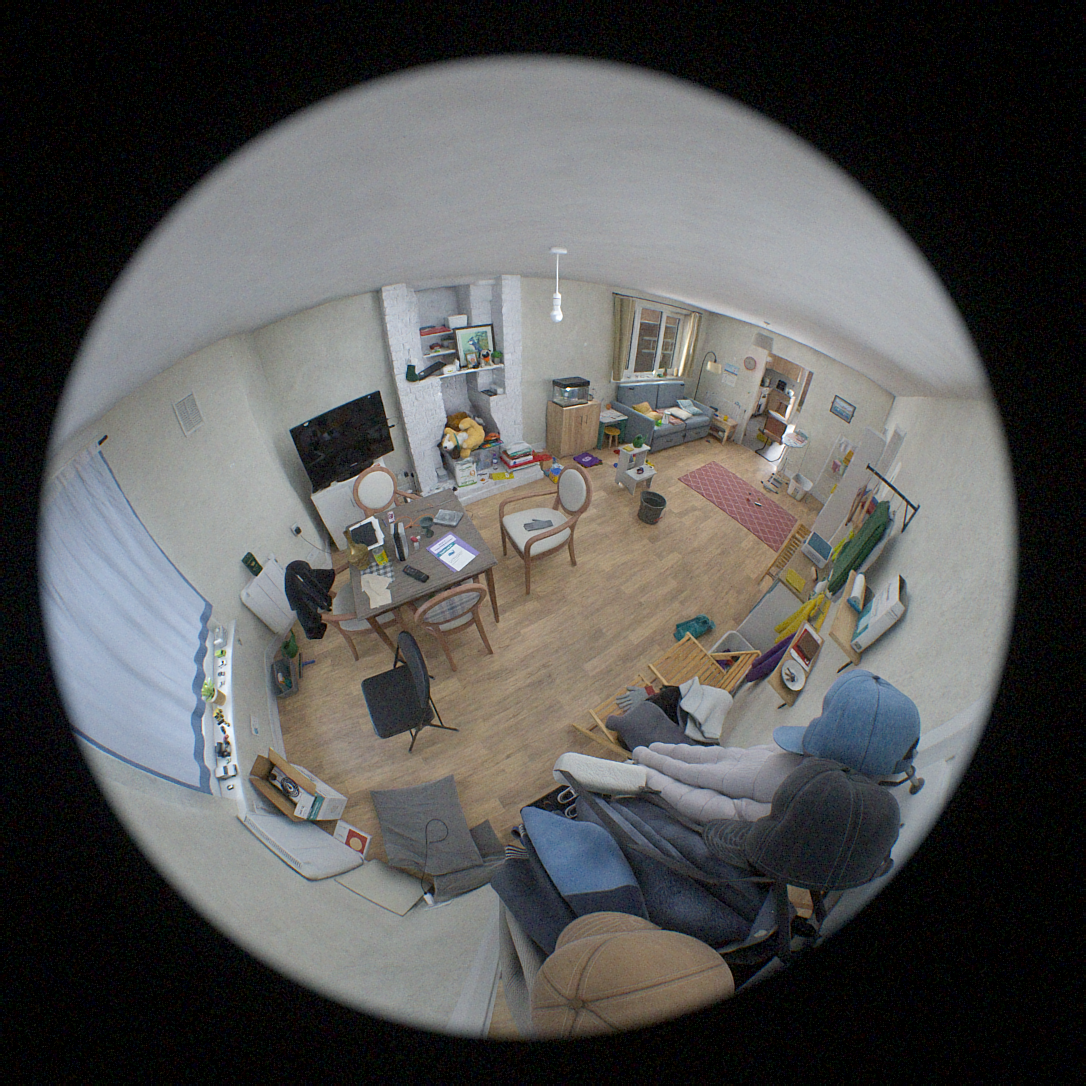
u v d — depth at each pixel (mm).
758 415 6576
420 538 1946
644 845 296
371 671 2030
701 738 1003
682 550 2907
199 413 1053
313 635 1701
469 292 2369
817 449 3452
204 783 550
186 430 988
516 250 1017
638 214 407
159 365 521
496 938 337
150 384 601
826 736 199
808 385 7606
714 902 125
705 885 166
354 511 2754
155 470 824
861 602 596
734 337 3888
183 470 1045
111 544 465
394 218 394
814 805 120
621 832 332
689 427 4386
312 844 810
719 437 4771
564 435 3846
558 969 76
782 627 1478
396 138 101
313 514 2712
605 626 2336
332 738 1620
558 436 3908
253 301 623
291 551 2200
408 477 3494
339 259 605
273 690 1762
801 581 1504
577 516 2274
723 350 4233
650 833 351
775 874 97
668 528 3139
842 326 634
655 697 1269
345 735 1654
